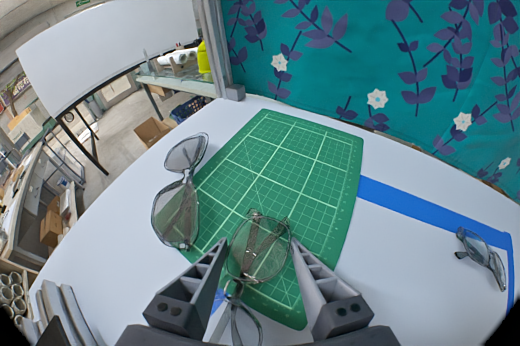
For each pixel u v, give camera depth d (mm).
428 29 81
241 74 294
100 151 1597
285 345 53
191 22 1443
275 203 143
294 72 225
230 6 198
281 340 56
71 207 744
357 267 90
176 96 2499
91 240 105
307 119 240
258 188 157
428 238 84
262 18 193
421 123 154
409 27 96
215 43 226
